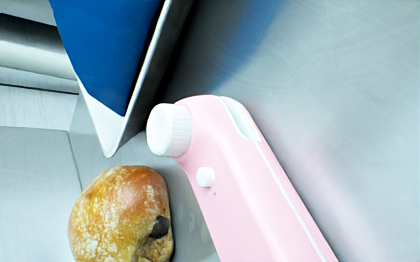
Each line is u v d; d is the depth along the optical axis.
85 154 0.442
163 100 0.276
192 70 0.242
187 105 0.169
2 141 0.449
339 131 0.144
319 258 0.129
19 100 0.571
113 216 0.228
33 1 0.671
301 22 0.165
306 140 0.158
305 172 0.157
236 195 0.145
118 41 0.257
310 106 0.157
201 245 0.220
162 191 0.249
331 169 0.146
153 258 0.238
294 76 0.166
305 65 0.161
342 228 0.140
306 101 0.159
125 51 0.267
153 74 0.255
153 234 0.236
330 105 0.149
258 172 0.149
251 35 0.193
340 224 0.141
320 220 0.149
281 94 0.172
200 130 0.163
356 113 0.139
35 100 0.588
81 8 0.228
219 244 0.153
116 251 0.226
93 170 0.411
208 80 0.225
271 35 0.180
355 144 0.138
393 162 0.126
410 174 0.121
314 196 0.152
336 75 0.147
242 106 0.183
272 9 0.181
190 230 0.231
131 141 0.324
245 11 0.199
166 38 0.241
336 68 0.147
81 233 0.234
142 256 0.233
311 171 0.154
